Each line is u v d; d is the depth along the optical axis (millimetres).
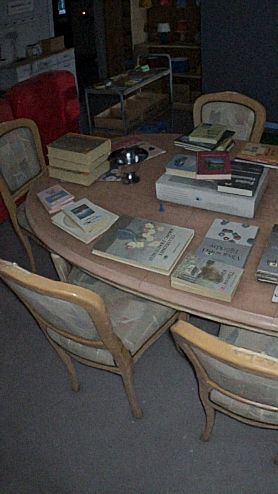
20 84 2442
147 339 1231
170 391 1453
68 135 1613
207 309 967
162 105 3194
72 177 1554
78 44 8767
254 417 923
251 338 1132
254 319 924
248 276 1062
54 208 1364
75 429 1236
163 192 1401
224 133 1816
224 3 1861
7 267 817
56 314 929
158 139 1952
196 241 1212
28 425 1210
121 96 2553
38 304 915
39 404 1324
